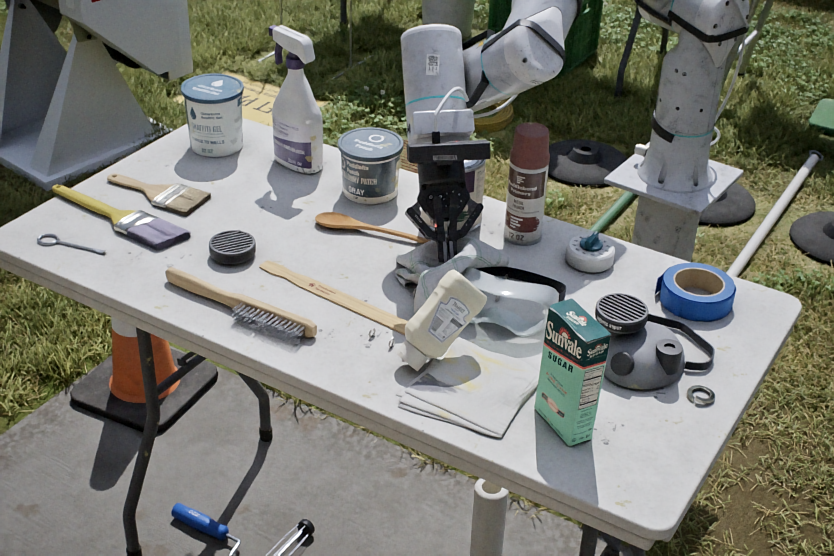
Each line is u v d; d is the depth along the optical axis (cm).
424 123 178.5
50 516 242.7
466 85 187.2
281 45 205.3
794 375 289.5
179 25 357.3
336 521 244.2
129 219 196.4
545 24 178.2
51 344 282.0
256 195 207.8
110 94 362.3
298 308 179.6
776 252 339.5
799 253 338.2
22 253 189.8
